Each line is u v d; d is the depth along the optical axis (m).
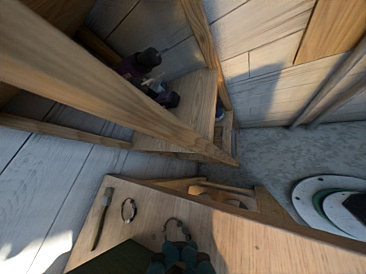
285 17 0.294
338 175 0.679
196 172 1.131
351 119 0.725
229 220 0.177
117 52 0.446
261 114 0.790
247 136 1.043
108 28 0.366
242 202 0.670
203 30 0.304
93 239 0.296
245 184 0.897
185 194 0.261
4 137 0.253
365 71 0.409
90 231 0.331
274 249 0.142
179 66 0.478
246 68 0.451
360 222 0.508
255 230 0.158
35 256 0.286
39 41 0.056
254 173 0.897
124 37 0.388
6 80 0.064
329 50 0.343
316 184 0.679
